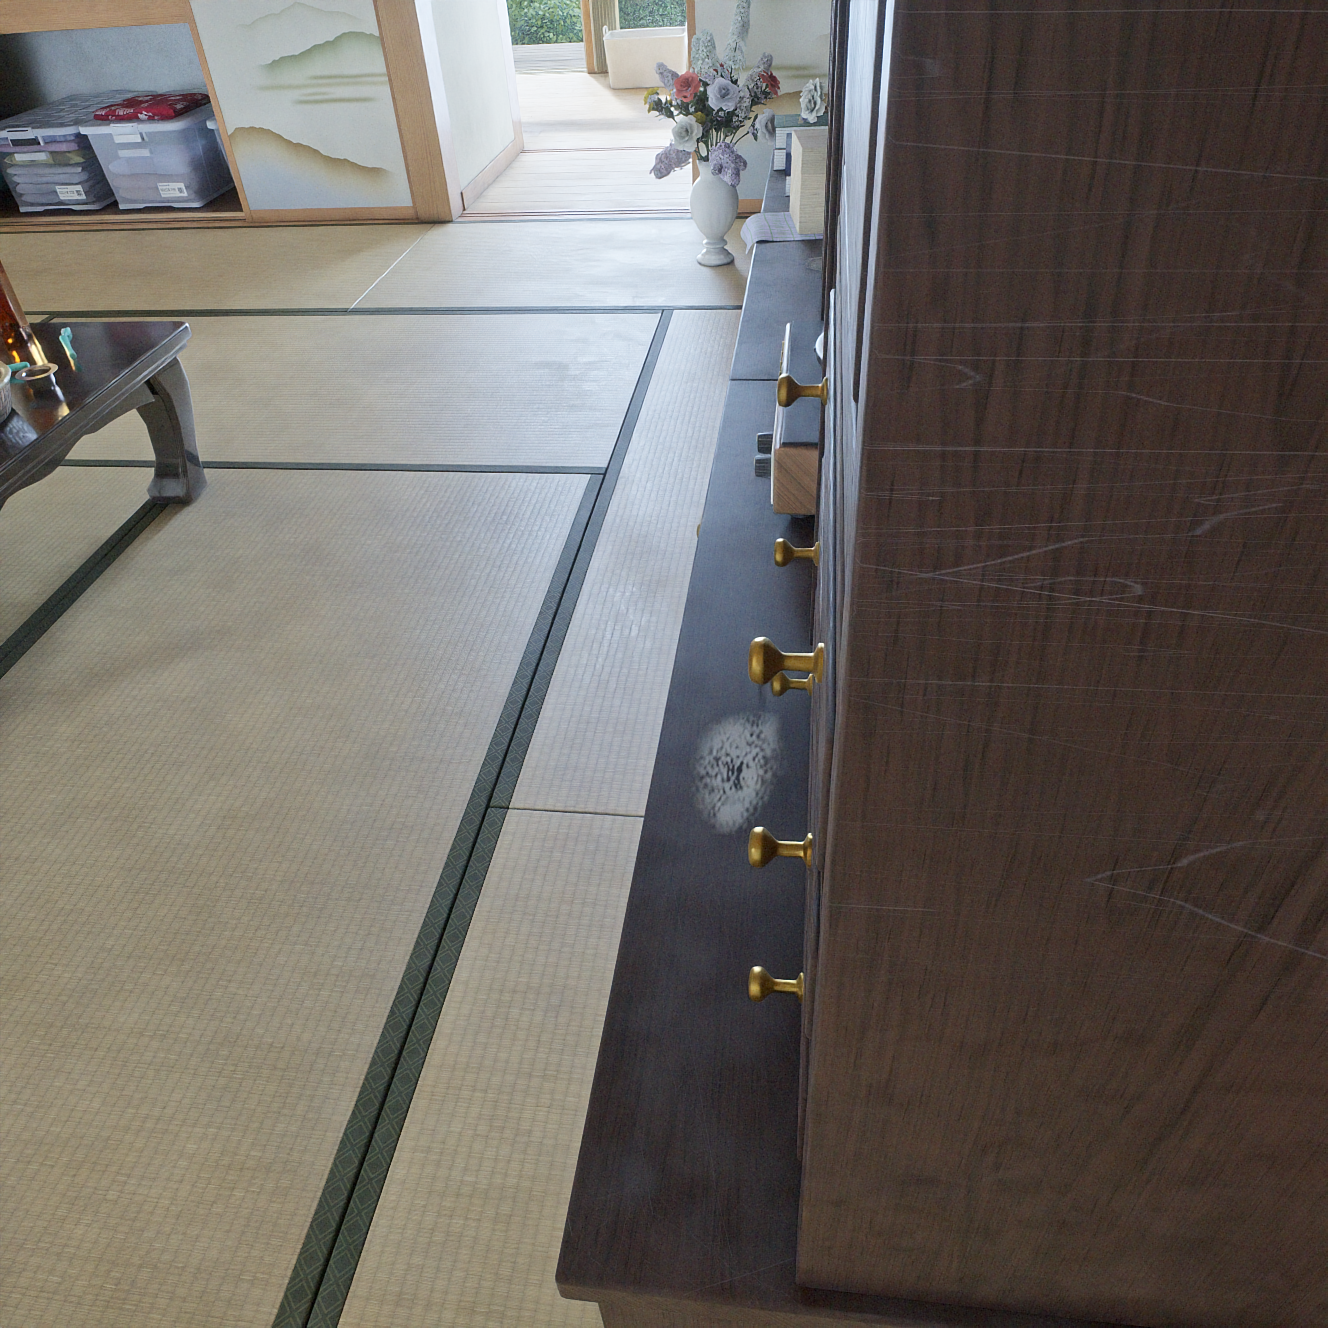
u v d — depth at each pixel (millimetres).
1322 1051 361
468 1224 994
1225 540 238
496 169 4093
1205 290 204
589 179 4010
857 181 360
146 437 2410
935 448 233
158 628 1801
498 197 3877
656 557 1891
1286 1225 446
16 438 1643
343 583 1880
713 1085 657
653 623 1734
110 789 1492
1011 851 315
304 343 2820
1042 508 239
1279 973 336
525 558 1913
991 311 212
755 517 1193
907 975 364
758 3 3148
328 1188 1027
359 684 1650
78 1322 942
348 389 2560
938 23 181
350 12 3310
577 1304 934
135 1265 979
